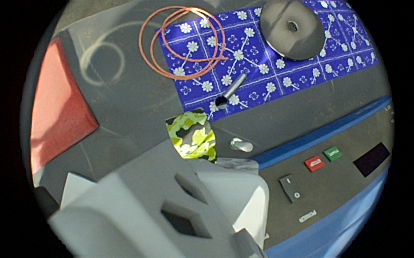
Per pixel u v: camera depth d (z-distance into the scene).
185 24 0.253
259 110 0.266
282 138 0.270
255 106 0.265
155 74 0.245
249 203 0.061
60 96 0.218
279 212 0.171
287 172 0.198
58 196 0.219
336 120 0.286
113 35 0.238
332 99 0.287
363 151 0.199
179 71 0.250
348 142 0.211
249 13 0.268
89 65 0.232
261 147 0.264
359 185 0.173
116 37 0.239
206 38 0.257
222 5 0.264
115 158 0.234
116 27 0.239
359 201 0.164
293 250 0.150
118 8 0.240
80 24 0.231
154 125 0.243
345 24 0.300
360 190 0.169
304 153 0.210
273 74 0.270
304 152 0.211
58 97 0.217
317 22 0.276
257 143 0.263
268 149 0.266
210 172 0.062
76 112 0.218
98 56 0.234
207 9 0.260
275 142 0.268
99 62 0.234
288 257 0.149
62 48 0.225
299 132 0.274
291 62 0.275
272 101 0.269
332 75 0.288
